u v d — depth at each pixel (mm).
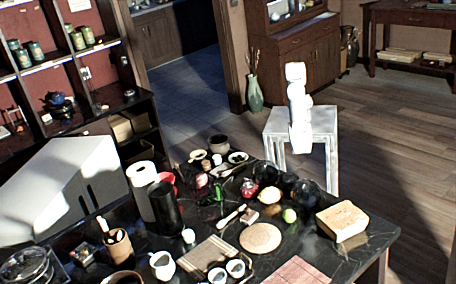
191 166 1915
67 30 2742
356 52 4619
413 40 4221
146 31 5766
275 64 3799
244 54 4003
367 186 2842
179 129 4140
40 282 1353
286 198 1587
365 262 1252
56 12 2523
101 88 3110
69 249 1539
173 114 4495
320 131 1932
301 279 1231
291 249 1348
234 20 3793
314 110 2134
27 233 1652
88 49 2713
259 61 3966
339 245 1328
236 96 4092
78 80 2807
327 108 2129
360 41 4737
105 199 2232
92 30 2961
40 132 2556
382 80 4347
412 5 3825
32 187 1920
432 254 2236
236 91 4069
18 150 2382
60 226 1835
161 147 3135
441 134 3253
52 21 2681
